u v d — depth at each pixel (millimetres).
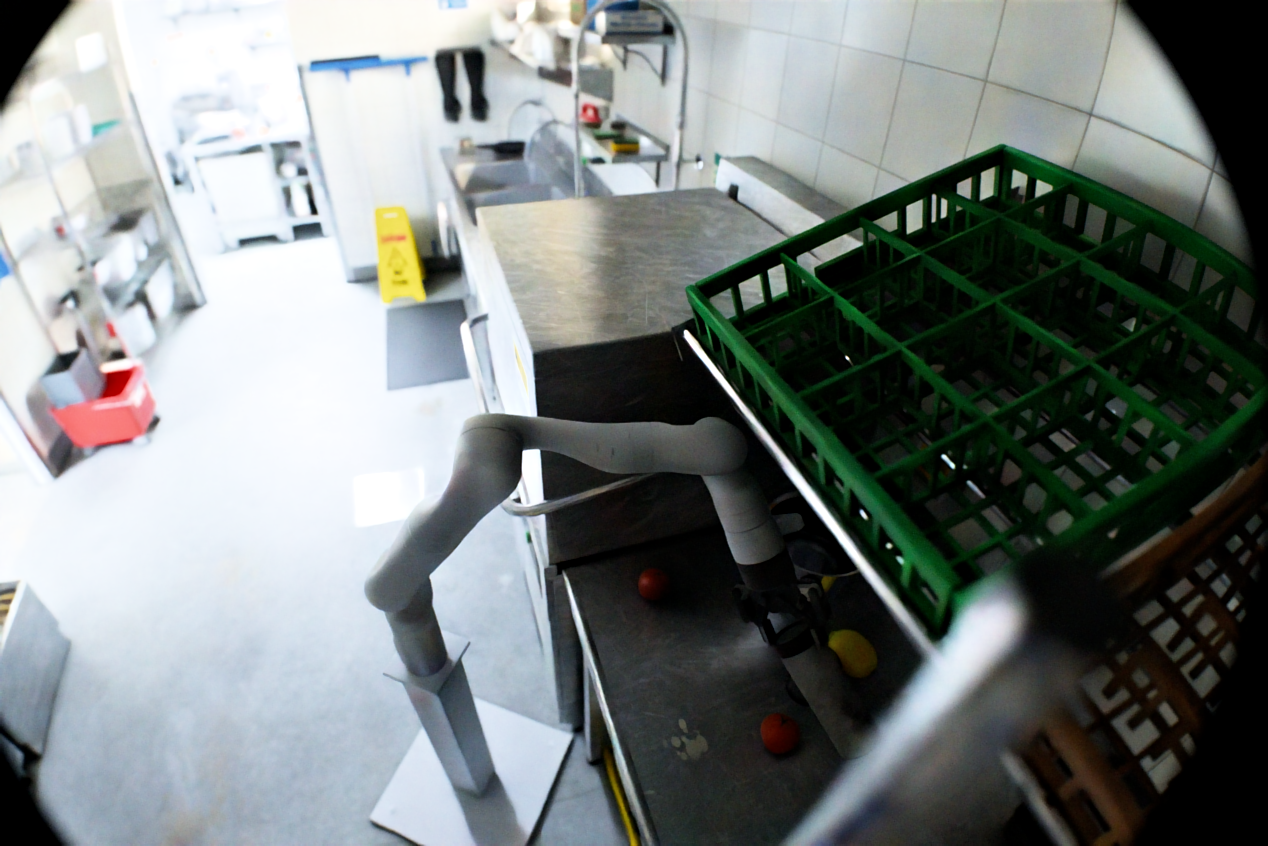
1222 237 557
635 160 2043
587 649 1088
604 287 1077
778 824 851
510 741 1793
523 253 1196
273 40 5909
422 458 2826
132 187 3303
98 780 1609
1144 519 425
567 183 3263
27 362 2566
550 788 1689
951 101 914
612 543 1249
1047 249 607
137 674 1915
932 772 123
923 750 123
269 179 4648
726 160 1484
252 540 2417
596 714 1529
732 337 653
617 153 2047
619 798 1625
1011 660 97
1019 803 848
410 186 4040
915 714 126
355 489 2660
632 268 1141
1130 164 657
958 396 509
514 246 1224
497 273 1183
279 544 2404
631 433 778
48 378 2505
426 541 870
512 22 3141
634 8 1886
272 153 4799
